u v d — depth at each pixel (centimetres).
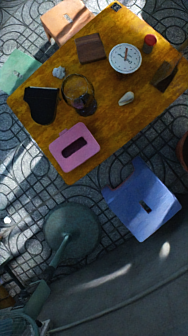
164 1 90.4
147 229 71.2
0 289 94.0
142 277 61.5
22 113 78.6
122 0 102.5
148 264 65.9
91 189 113.1
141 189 73.4
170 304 39.6
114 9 61.9
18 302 54.1
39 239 126.8
